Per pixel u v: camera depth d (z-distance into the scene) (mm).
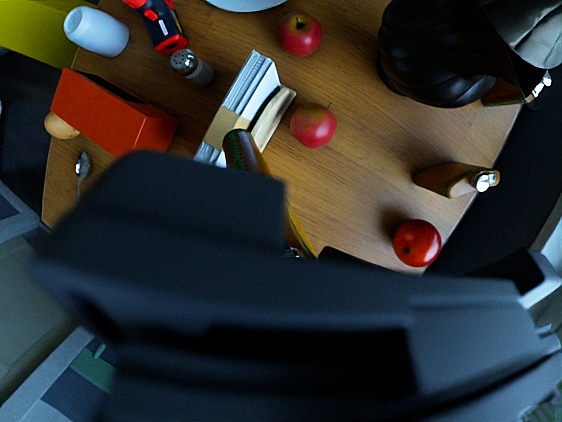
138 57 309
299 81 318
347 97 322
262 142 335
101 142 257
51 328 817
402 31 181
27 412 404
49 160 362
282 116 326
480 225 464
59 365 649
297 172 356
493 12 90
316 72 313
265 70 201
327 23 291
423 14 157
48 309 884
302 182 360
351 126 333
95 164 362
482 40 118
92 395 649
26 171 1140
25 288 867
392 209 366
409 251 318
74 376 665
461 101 203
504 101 258
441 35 154
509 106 304
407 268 396
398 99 318
